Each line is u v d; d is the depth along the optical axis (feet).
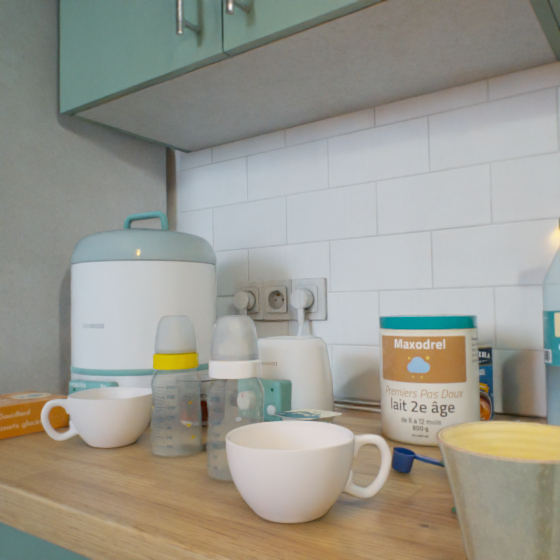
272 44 2.475
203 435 2.449
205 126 3.571
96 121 3.448
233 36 2.510
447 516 1.464
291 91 3.017
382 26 2.333
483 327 2.874
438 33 2.401
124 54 2.959
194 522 1.452
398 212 3.164
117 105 3.180
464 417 2.199
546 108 2.722
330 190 3.431
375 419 2.732
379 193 3.236
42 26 3.376
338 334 3.374
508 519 1.020
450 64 2.713
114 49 3.010
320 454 1.367
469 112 2.941
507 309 2.806
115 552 1.457
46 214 3.351
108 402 2.173
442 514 1.478
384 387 2.345
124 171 3.852
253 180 3.791
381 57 2.623
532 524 1.003
